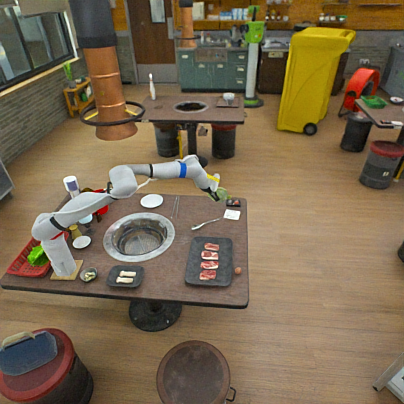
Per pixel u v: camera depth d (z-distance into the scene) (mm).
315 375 1674
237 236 1578
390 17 5302
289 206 2933
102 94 1058
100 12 908
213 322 1955
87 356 1786
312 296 2098
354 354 1763
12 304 2088
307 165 3570
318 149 3901
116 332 1909
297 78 3877
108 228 1648
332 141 4089
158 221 1688
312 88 3873
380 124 2754
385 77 5803
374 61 5815
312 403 1562
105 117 1115
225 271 1384
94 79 1035
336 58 3981
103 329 1927
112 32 972
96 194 1124
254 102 5238
